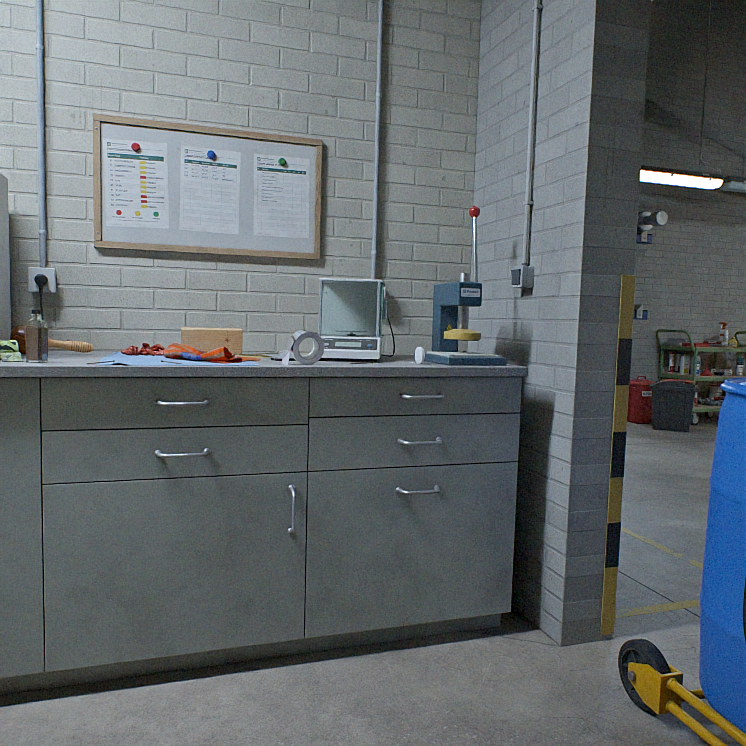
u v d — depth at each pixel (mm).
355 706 1723
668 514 3566
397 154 2533
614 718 1702
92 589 1716
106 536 1715
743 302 7506
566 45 2040
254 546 1842
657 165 6968
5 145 2118
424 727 1642
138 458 1723
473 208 2219
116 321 2270
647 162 6925
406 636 2091
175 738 1573
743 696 1474
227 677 1844
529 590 2246
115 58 2195
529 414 2246
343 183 2477
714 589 1562
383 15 2467
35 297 2184
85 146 2191
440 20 2539
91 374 1650
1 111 2106
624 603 2408
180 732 1596
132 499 1727
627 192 1995
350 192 2488
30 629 1678
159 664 1853
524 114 2278
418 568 2010
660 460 4999
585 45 1948
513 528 2104
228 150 2324
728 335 7079
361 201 2505
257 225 2379
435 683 1843
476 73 2605
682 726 1675
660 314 7155
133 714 1663
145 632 1769
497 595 2108
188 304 2340
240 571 1836
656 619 2283
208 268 2350
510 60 2370
